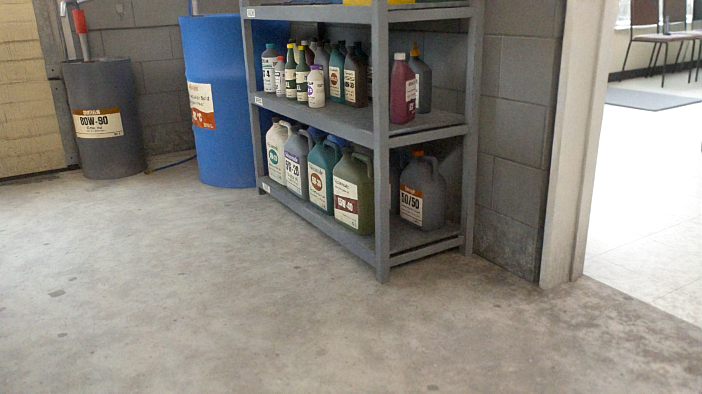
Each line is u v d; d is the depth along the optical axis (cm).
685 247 210.7
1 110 308.9
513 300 179.0
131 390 143.7
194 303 184.1
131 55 340.7
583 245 187.9
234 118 281.5
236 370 150.0
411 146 233.8
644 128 388.8
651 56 588.2
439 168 220.3
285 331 166.8
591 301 176.9
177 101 362.6
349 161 208.4
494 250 202.0
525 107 175.9
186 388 143.7
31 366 154.8
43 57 312.0
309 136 237.7
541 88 169.0
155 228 246.7
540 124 172.1
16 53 304.9
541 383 140.8
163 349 160.2
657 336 158.0
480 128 195.5
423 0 177.0
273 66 252.1
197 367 151.8
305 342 161.1
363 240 203.0
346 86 219.7
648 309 171.4
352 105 218.7
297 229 240.1
